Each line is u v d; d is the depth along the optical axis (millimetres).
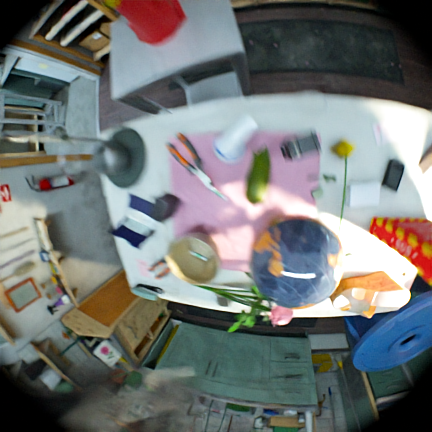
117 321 1136
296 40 861
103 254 1673
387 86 751
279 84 1024
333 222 413
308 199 418
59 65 921
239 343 1536
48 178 997
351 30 683
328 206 406
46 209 1052
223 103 408
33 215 937
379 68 722
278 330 1651
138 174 528
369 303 324
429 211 299
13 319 644
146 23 287
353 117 322
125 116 1433
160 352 1585
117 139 515
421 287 435
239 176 454
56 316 1014
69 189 1271
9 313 629
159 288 664
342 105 322
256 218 473
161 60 394
